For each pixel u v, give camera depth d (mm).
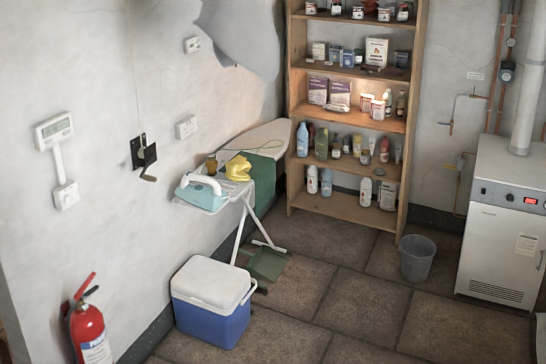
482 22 2863
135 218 2173
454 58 2996
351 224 3473
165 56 2206
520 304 2624
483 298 2708
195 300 2390
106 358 1840
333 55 3224
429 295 2827
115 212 2044
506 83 2763
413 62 2803
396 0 3030
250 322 2628
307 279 2949
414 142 3282
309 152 3462
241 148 2750
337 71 3042
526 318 2635
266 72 1636
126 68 1984
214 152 2750
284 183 3856
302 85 3411
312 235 3350
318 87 3345
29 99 1572
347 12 3090
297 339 2522
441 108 3133
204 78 2537
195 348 2456
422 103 3172
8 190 1539
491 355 2402
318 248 3221
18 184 1571
